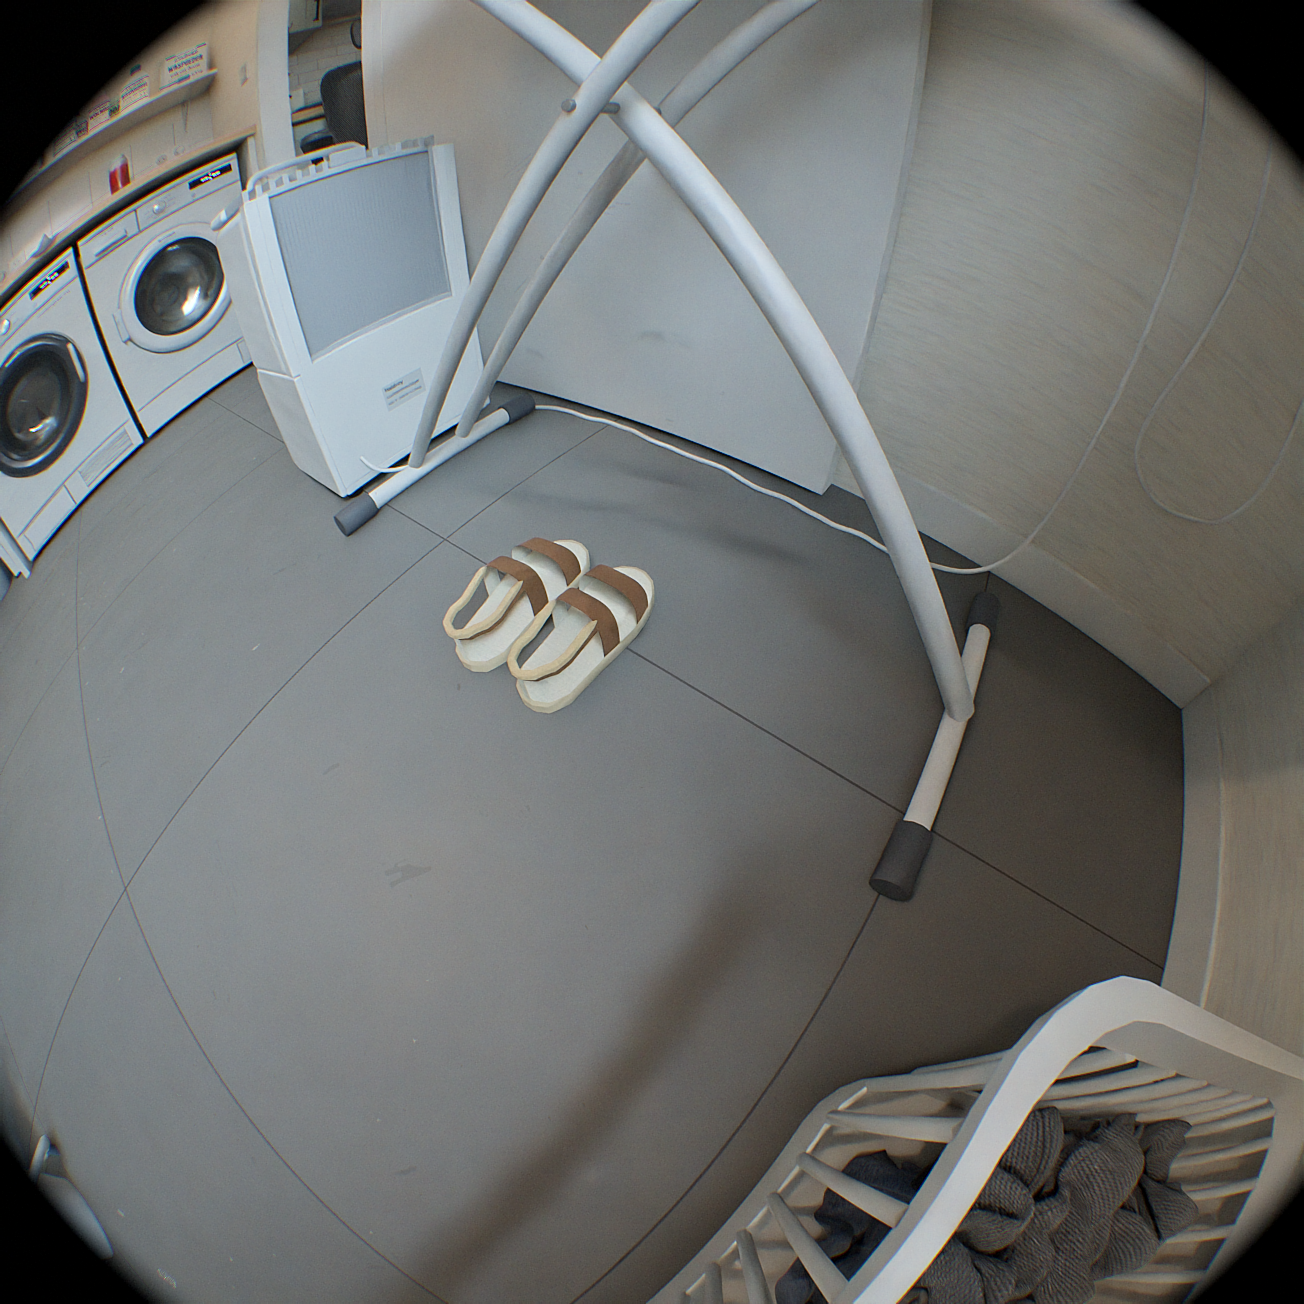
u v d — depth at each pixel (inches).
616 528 22.98
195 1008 9.73
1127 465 14.49
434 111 14.67
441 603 20.20
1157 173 4.51
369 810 15.07
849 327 17.08
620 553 22.04
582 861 14.73
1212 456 10.90
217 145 15.18
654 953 13.27
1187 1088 3.40
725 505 24.25
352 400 20.49
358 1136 8.84
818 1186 8.88
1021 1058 3.67
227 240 10.96
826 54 7.53
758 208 14.79
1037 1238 3.16
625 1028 11.98
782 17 4.28
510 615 19.16
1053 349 13.65
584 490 24.60
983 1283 2.55
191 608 19.95
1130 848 14.52
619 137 14.15
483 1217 7.95
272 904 12.71
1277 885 7.19
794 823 15.61
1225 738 14.00
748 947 13.42
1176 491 13.27
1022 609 21.55
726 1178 9.32
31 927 7.71
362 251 15.73
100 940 9.56
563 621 19.06
